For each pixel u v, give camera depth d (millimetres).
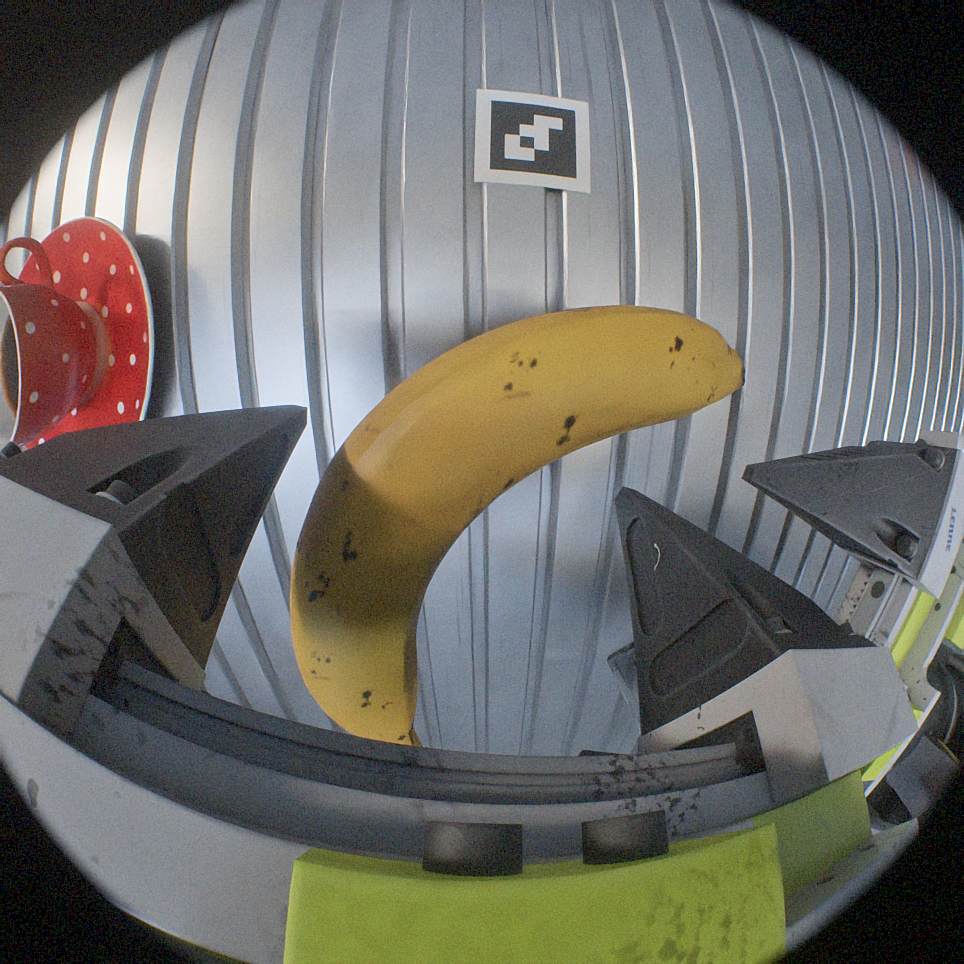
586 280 171
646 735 66
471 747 293
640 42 113
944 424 229
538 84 127
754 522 240
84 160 98
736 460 215
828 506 80
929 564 65
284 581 221
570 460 205
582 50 117
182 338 163
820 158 138
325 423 197
